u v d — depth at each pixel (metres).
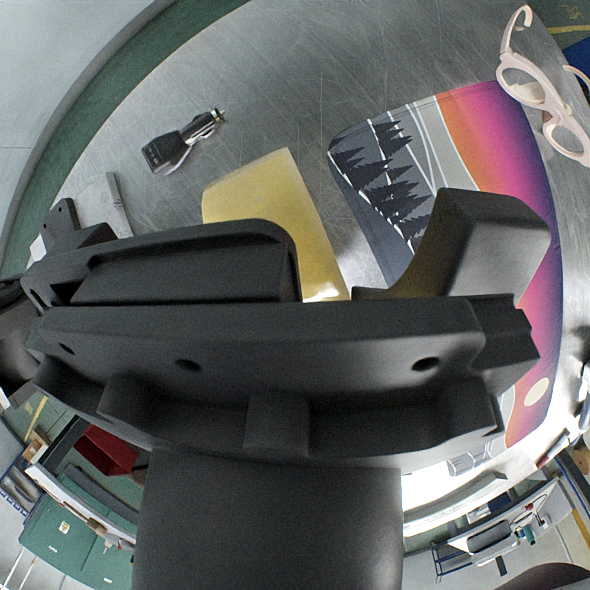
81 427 0.835
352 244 0.203
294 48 0.145
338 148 0.175
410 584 2.214
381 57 0.143
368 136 0.170
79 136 0.848
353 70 0.150
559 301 0.204
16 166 0.726
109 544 0.840
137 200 0.197
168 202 0.197
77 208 0.187
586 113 0.110
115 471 1.177
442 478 0.332
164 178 0.190
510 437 0.293
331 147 0.176
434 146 0.167
